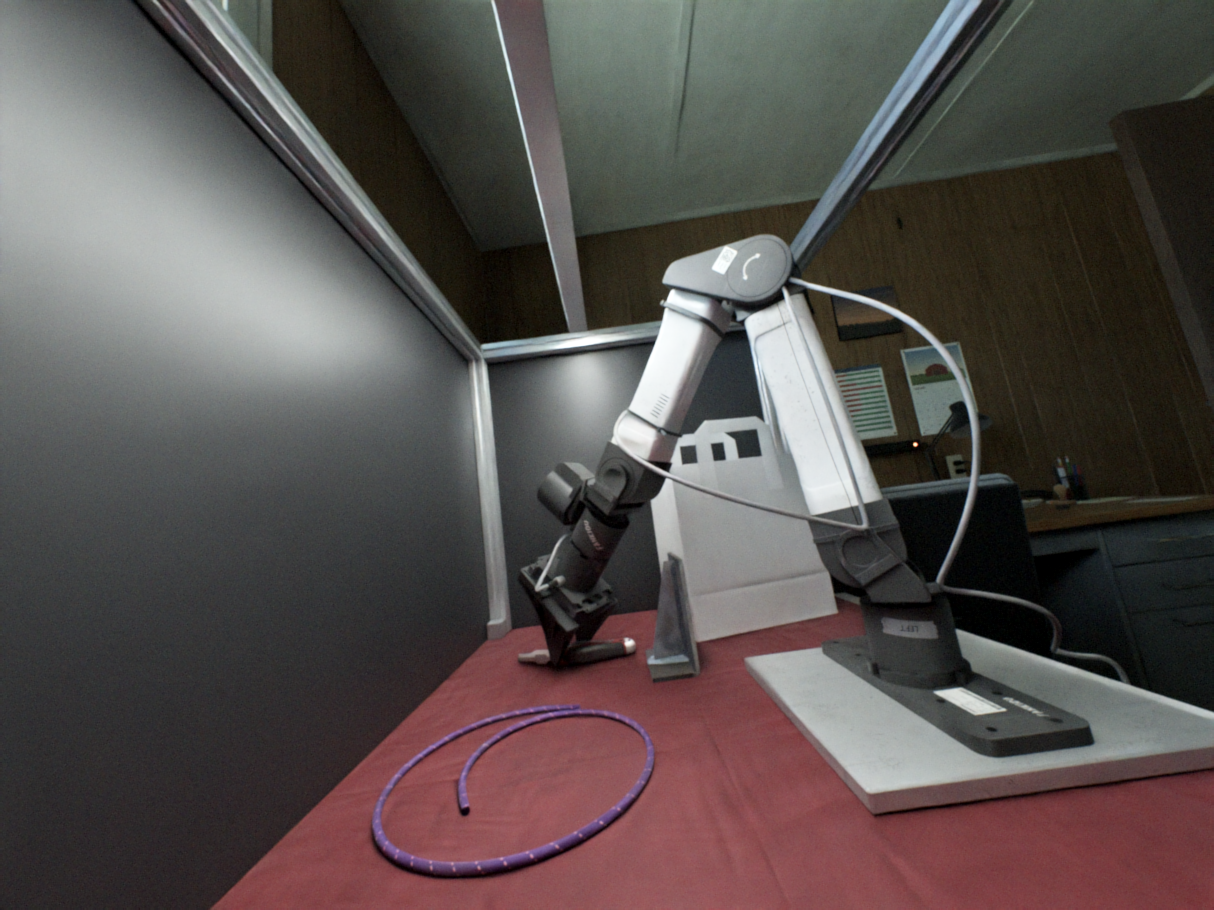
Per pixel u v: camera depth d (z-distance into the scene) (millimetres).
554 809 271
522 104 377
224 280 291
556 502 525
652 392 465
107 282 219
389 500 470
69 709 183
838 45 1492
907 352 2055
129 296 229
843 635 518
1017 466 1959
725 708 374
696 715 369
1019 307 2066
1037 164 2169
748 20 1376
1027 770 233
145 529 221
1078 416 1976
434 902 214
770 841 223
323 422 375
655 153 1839
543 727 384
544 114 388
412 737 399
